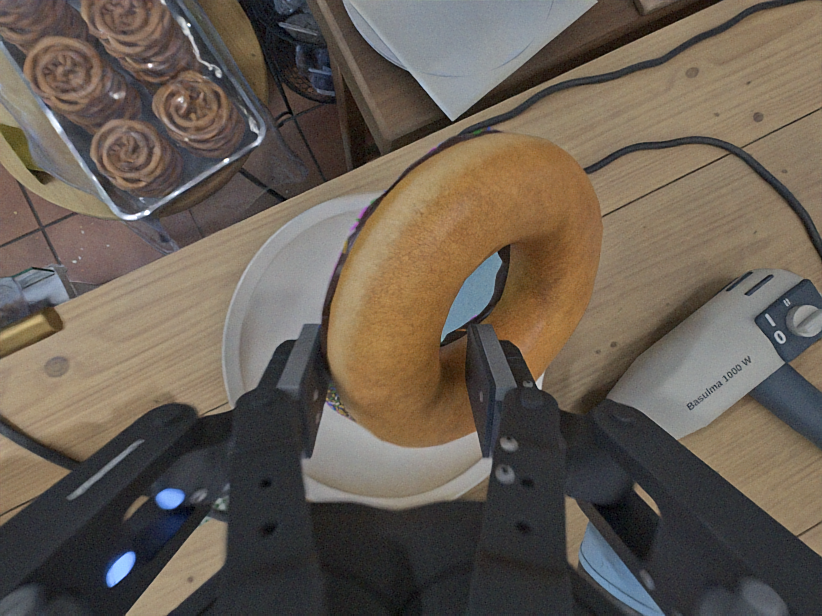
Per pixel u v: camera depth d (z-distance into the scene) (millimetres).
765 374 338
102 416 353
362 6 389
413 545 72
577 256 146
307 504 71
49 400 350
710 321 348
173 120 556
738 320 339
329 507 79
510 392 108
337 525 75
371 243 109
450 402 143
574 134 393
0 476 345
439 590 65
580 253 146
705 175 401
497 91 425
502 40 400
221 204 1167
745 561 69
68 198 613
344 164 1197
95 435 352
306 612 54
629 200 395
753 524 75
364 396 120
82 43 530
